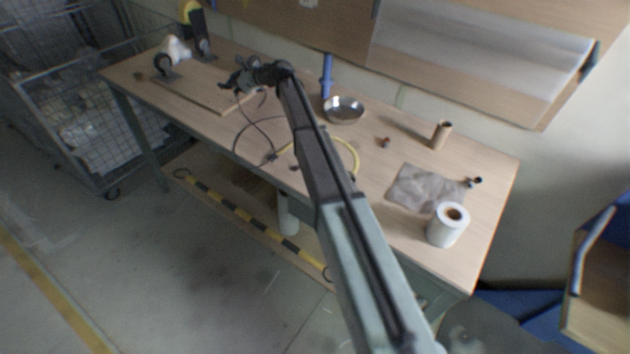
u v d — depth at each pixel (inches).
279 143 40.79
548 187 41.06
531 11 30.78
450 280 29.12
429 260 30.40
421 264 30.14
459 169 39.03
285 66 35.55
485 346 53.82
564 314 30.54
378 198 35.33
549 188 41.07
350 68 48.11
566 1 28.87
